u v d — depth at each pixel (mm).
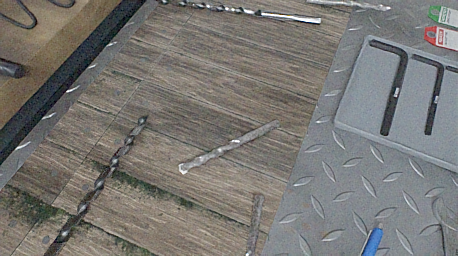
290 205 338
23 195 337
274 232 324
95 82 414
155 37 457
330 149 373
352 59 445
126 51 443
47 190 340
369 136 374
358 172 359
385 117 385
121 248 312
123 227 322
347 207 338
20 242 313
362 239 322
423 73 429
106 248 311
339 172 358
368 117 391
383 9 494
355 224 329
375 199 343
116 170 353
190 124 385
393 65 435
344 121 388
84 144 369
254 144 372
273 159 363
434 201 341
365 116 392
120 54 440
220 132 380
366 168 361
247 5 495
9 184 343
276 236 322
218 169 356
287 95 409
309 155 368
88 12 428
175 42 453
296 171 358
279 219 330
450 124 388
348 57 446
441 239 323
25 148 367
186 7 491
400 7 502
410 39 466
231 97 406
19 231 318
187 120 387
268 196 341
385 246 319
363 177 356
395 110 397
